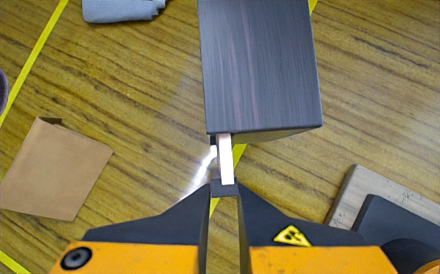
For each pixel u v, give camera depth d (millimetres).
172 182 313
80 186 310
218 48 114
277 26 115
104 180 324
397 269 206
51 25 359
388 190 268
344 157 293
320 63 308
